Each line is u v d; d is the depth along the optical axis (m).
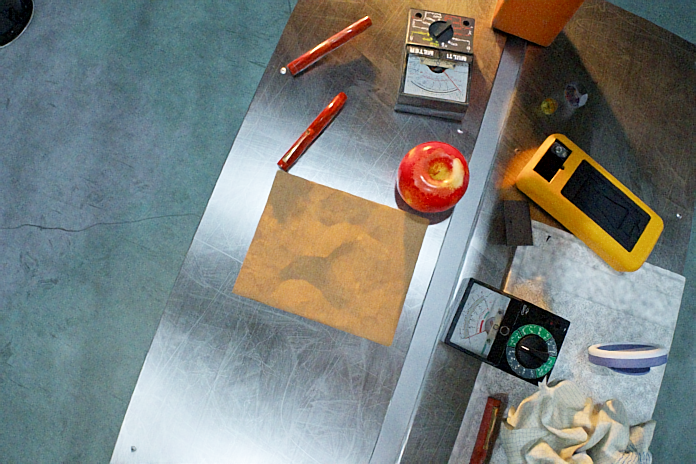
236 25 1.350
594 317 0.466
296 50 0.520
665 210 0.492
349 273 0.474
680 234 0.487
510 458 0.424
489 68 0.519
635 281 0.473
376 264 0.476
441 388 0.456
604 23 0.534
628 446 0.403
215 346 0.461
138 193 1.255
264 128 0.503
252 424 0.448
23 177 1.260
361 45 0.522
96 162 1.270
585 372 0.456
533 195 0.471
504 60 0.534
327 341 0.463
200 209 1.248
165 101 1.304
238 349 0.461
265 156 0.497
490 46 0.524
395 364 0.460
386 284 0.473
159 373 0.455
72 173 1.263
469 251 0.481
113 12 1.360
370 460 0.445
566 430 0.415
